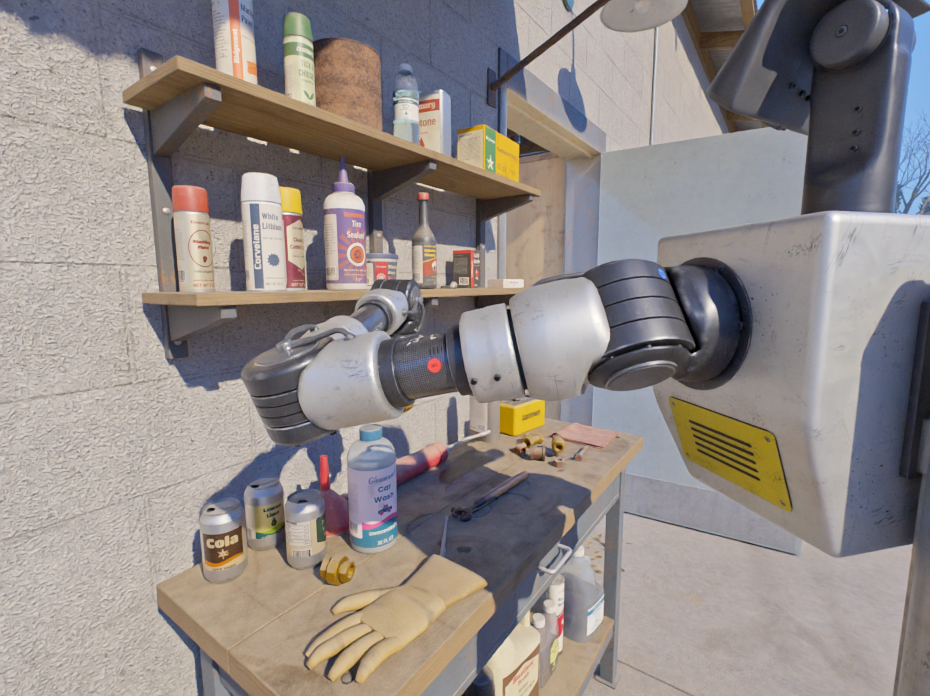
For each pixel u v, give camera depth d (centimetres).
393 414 43.7
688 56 414.8
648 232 239.1
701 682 151.5
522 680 110.0
